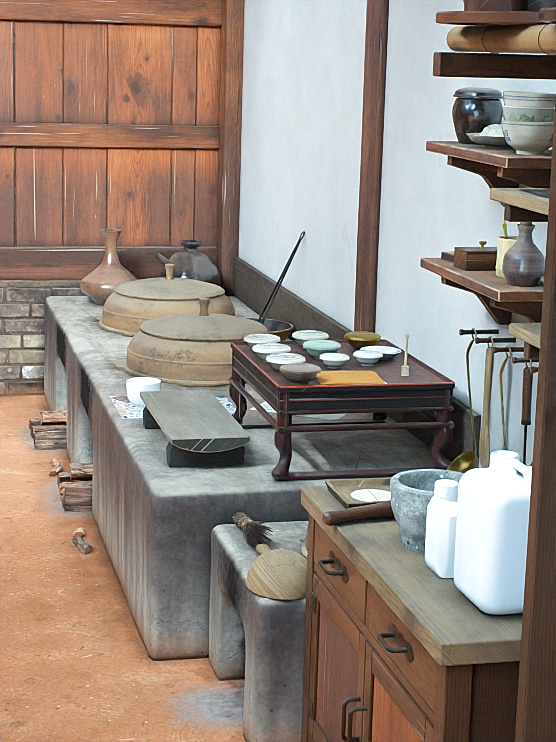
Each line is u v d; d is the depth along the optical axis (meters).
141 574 3.999
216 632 3.752
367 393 3.911
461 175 4.039
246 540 3.686
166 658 3.874
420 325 4.384
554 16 2.433
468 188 3.991
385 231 4.687
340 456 4.160
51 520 4.983
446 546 2.660
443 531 2.657
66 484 5.216
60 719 3.522
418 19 4.350
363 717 2.856
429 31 4.262
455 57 3.038
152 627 3.858
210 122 6.747
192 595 3.853
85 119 6.623
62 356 5.907
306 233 5.608
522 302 3.373
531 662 2.271
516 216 3.092
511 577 2.474
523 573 2.478
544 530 2.232
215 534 3.766
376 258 4.765
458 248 3.582
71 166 6.650
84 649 3.932
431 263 3.677
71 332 5.824
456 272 3.519
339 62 5.143
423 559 2.771
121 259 6.735
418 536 2.800
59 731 3.461
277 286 5.984
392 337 4.639
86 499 5.079
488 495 2.460
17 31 6.485
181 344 5.015
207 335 5.022
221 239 6.737
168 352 5.011
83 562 4.590
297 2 5.671
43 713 3.551
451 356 4.140
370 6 4.716
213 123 6.751
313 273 5.523
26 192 6.628
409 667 2.585
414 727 2.566
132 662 3.859
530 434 3.621
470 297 3.992
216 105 6.739
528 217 3.098
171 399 4.366
